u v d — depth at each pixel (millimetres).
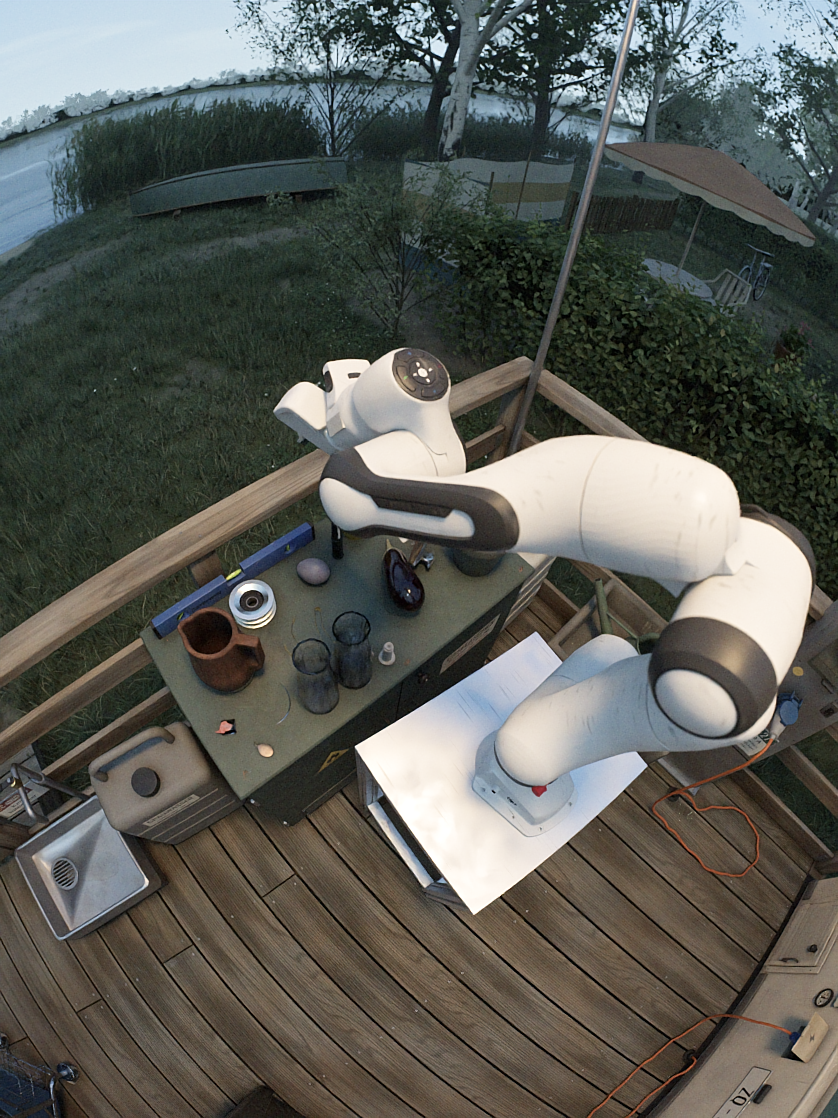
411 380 506
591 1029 1066
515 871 778
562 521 389
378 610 1119
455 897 794
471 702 974
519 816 834
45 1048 707
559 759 547
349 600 1125
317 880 1335
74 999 880
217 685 889
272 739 914
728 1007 1067
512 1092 917
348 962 1180
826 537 2297
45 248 5740
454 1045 1029
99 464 2922
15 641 774
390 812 1504
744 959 1186
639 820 1543
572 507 379
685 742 417
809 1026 632
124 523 2651
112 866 1126
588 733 523
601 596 1468
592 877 1412
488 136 11387
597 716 513
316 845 1405
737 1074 737
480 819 834
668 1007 1098
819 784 1286
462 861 783
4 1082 444
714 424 2798
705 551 320
